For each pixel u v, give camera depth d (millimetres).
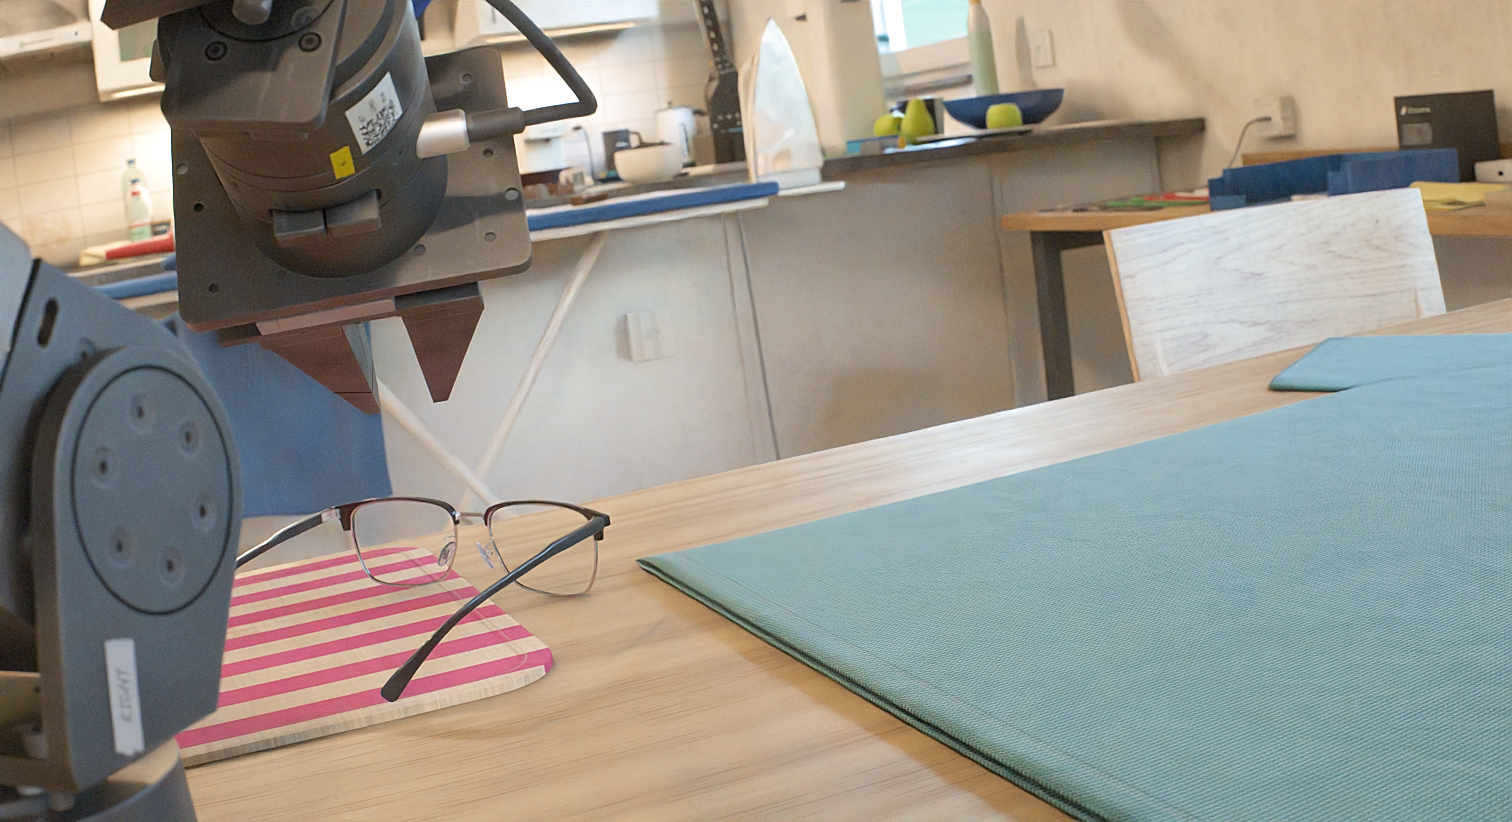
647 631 576
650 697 502
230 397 2309
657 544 709
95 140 4483
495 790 435
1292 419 770
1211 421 815
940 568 593
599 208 2198
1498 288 2466
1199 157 3170
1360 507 589
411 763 464
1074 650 479
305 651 586
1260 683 425
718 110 3114
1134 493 666
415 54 359
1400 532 546
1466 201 1846
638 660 542
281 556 2640
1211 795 358
